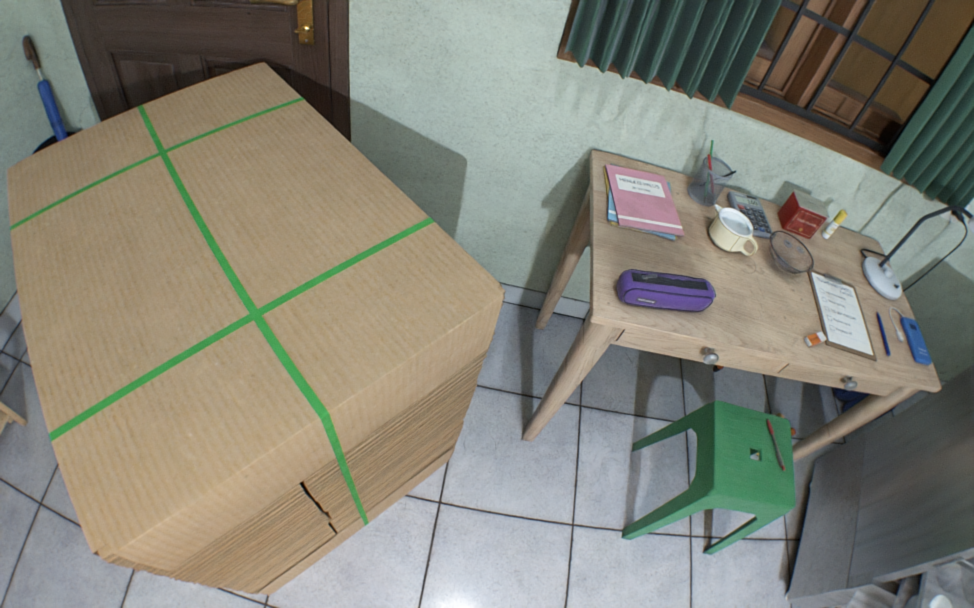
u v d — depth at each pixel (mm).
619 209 1021
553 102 1117
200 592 977
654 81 1020
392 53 1069
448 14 978
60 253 610
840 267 1084
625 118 1118
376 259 718
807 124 1012
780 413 1606
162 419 502
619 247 965
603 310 854
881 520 961
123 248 642
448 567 1162
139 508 430
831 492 1254
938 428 929
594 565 1218
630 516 1325
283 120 902
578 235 1320
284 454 541
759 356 869
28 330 519
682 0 797
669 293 840
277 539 745
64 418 464
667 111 1081
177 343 568
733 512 1367
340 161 847
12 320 1253
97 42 1063
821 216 1065
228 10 993
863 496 1094
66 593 851
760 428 1075
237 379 557
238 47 1075
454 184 1365
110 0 967
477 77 1094
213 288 633
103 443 462
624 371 1655
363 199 794
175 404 518
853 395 1627
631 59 913
